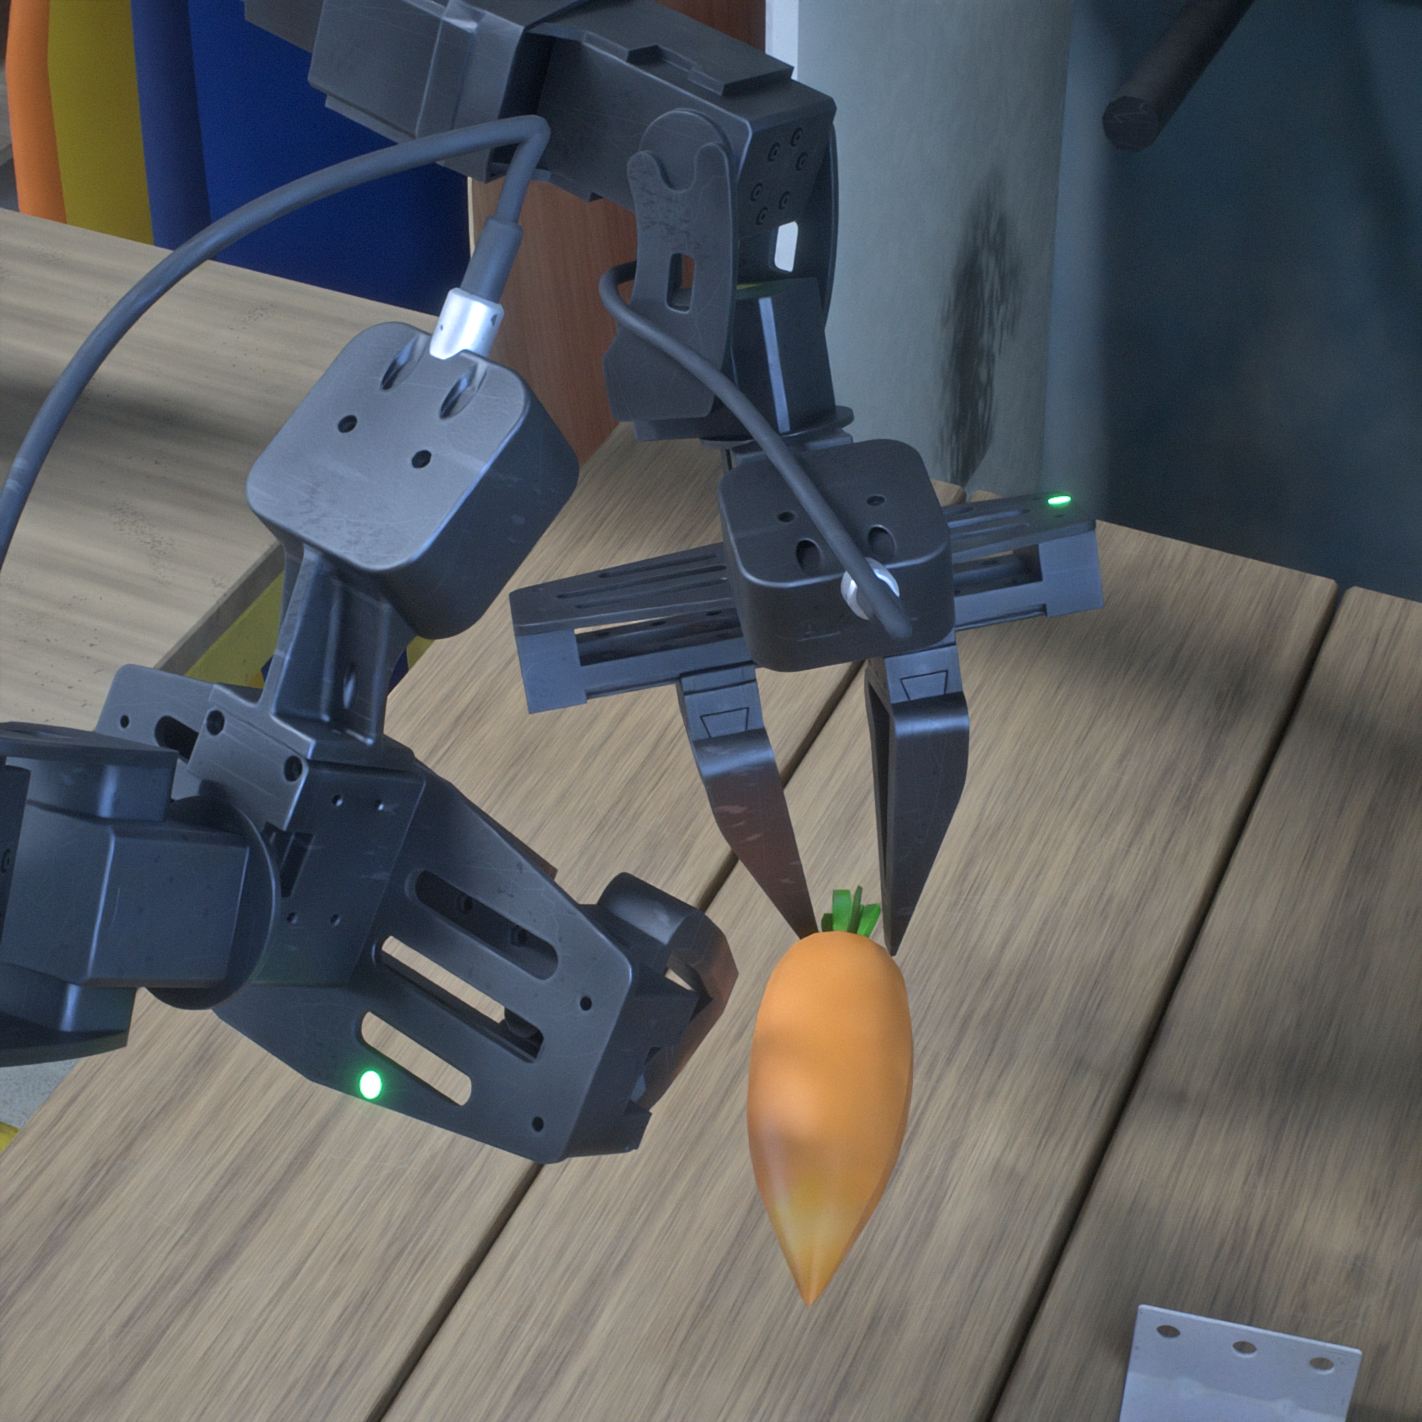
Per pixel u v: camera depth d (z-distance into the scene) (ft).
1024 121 5.506
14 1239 2.375
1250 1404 2.226
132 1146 2.459
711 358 2.036
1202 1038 2.559
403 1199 2.409
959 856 2.759
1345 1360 2.164
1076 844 2.773
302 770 1.527
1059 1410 2.229
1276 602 3.096
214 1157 2.448
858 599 1.746
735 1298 2.319
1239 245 6.257
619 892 1.688
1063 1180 2.421
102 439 3.508
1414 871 2.740
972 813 2.811
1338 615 3.086
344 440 1.549
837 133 4.553
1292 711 3.005
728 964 1.823
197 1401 2.240
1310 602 3.096
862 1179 1.986
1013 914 2.692
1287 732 2.925
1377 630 3.056
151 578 3.268
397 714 2.946
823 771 2.865
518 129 1.539
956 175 5.150
